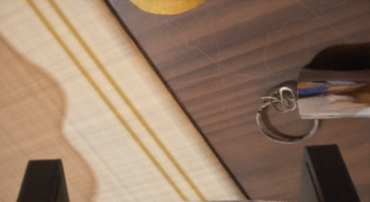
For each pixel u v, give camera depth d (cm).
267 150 26.1
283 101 23.2
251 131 25.6
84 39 24.3
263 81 23.8
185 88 25.0
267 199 28.1
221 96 24.8
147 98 25.6
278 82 23.7
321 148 7.5
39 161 7.5
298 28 21.9
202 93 24.9
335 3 20.9
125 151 28.0
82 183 30.4
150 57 24.4
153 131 26.7
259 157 26.5
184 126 26.1
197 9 22.4
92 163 29.2
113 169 29.1
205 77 24.4
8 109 28.2
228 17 22.3
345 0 20.7
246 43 22.9
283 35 22.3
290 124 24.9
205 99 25.1
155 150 27.5
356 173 25.8
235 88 24.4
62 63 25.4
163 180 28.7
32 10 24.0
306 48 22.4
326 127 24.6
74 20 23.8
